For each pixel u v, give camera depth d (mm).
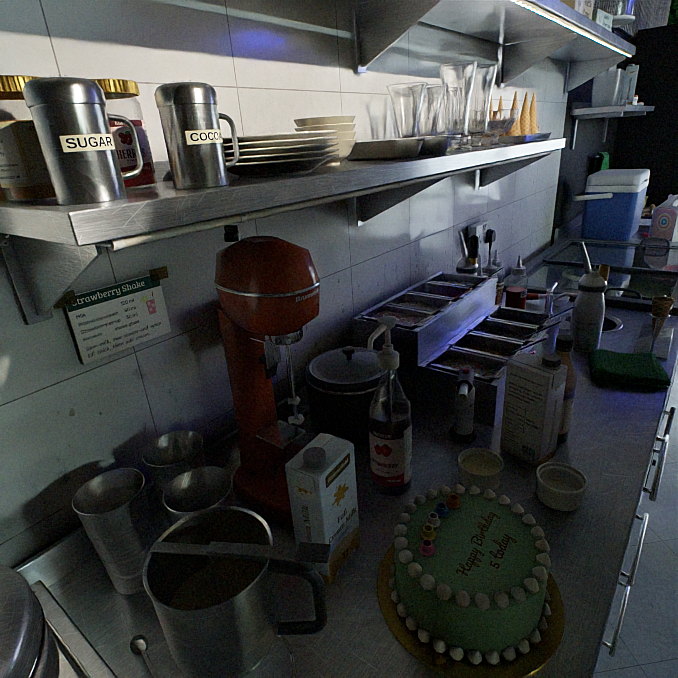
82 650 542
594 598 632
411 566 578
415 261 1449
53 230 425
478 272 1550
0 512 654
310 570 467
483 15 1178
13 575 417
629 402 1065
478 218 1768
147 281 743
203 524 539
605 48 1857
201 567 556
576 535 731
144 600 676
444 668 559
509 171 1611
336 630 615
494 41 1538
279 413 1050
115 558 647
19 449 657
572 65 2225
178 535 522
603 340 1375
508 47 1608
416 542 621
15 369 633
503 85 1670
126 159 584
